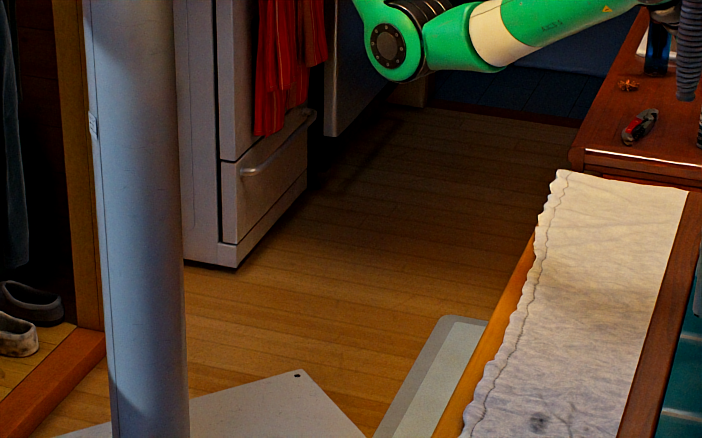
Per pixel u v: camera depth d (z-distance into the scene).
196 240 3.469
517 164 4.117
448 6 1.759
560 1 1.560
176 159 1.921
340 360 3.129
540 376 1.450
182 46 3.246
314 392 2.467
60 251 3.421
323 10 3.524
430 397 2.983
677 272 1.028
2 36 2.563
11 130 2.668
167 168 1.903
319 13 3.491
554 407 1.401
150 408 2.050
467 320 3.284
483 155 4.172
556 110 4.497
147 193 1.897
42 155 3.292
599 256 1.696
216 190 3.390
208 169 3.369
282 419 2.391
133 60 1.809
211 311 3.315
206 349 3.162
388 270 3.514
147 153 1.872
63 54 2.851
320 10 3.496
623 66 2.204
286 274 3.486
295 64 3.373
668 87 2.123
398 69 1.746
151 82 1.832
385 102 4.377
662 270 1.668
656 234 1.752
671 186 1.901
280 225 3.731
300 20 3.439
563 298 1.600
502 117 4.445
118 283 1.962
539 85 4.698
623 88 2.105
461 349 3.160
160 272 1.959
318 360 3.128
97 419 2.907
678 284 1.012
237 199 3.390
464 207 3.849
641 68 2.197
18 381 2.940
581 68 4.795
